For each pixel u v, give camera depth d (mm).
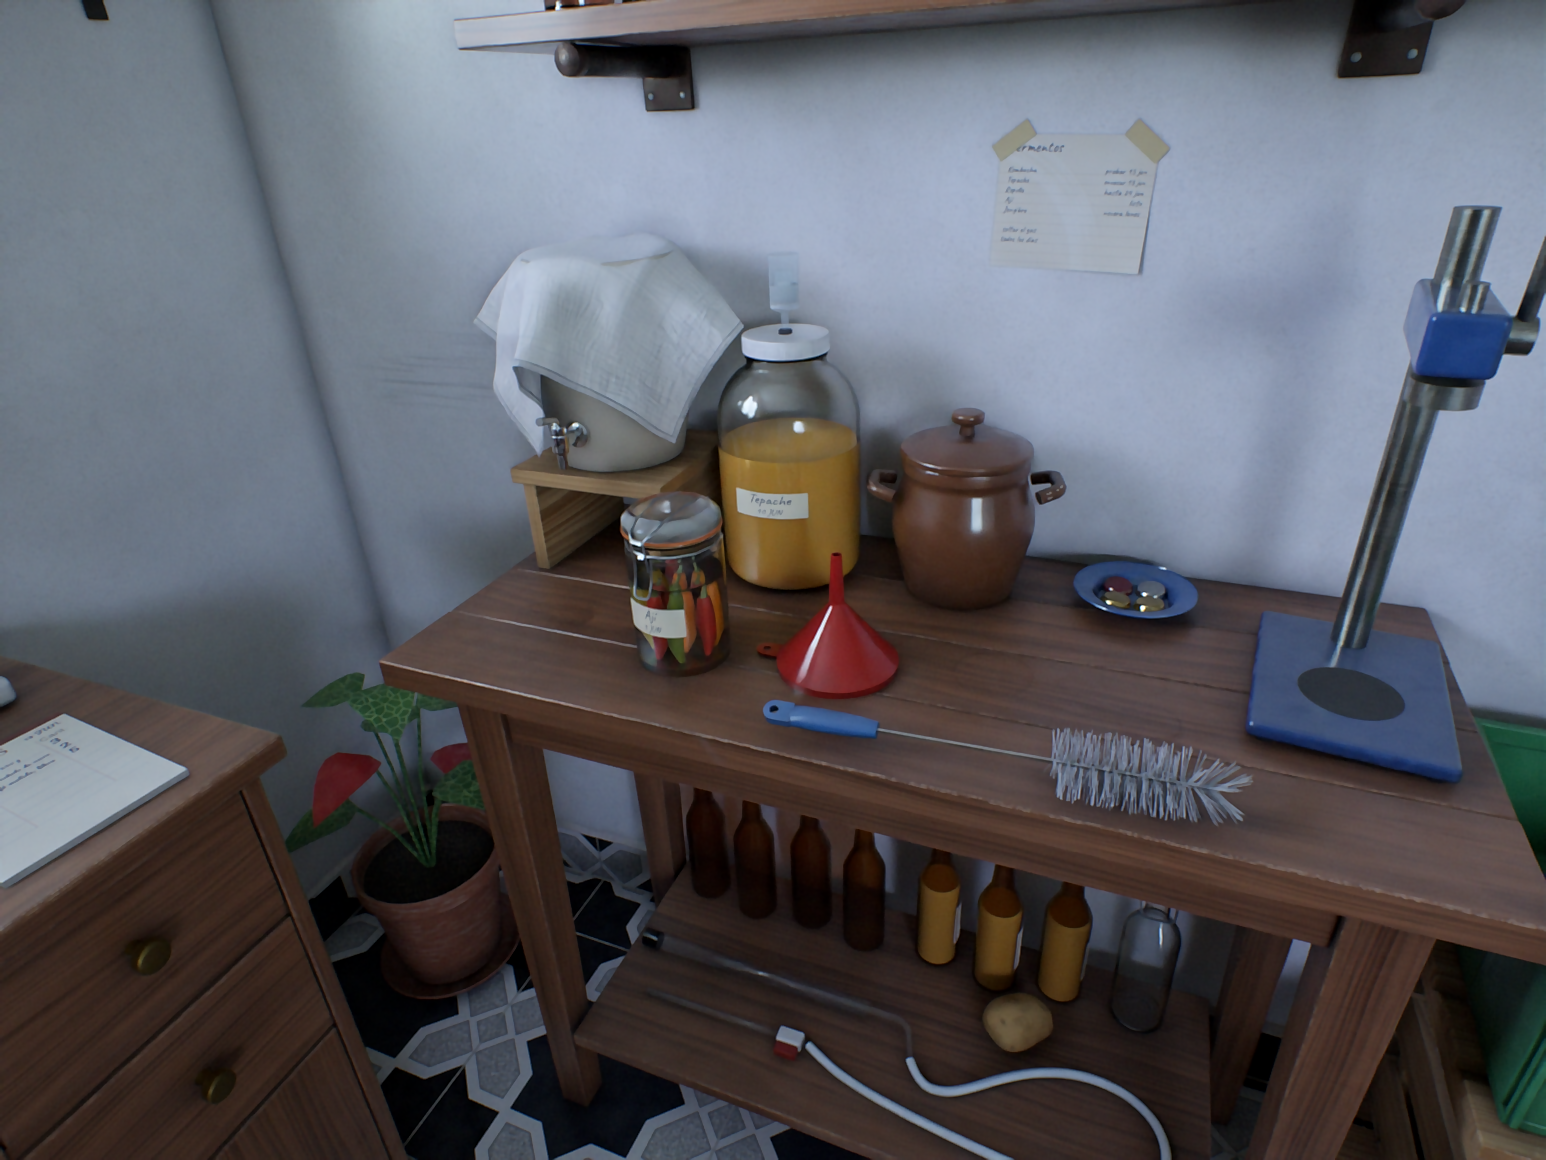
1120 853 680
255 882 886
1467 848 642
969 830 797
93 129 1076
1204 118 826
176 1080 837
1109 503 1017
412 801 1396
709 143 1010
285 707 1448
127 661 1204
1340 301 848
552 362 898
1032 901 1322
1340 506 927
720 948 1321
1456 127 761
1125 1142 1053
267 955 912
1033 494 1047
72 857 723
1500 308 620
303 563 1440
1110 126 856
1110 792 688
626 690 863
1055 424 1001
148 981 797
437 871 1457
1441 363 628
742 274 1064
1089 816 687
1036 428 1011
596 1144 1255
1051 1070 1123
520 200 1133
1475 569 905
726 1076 1146
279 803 1464
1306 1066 762
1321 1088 766
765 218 1023
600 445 996
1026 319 963
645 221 1081
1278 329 878
